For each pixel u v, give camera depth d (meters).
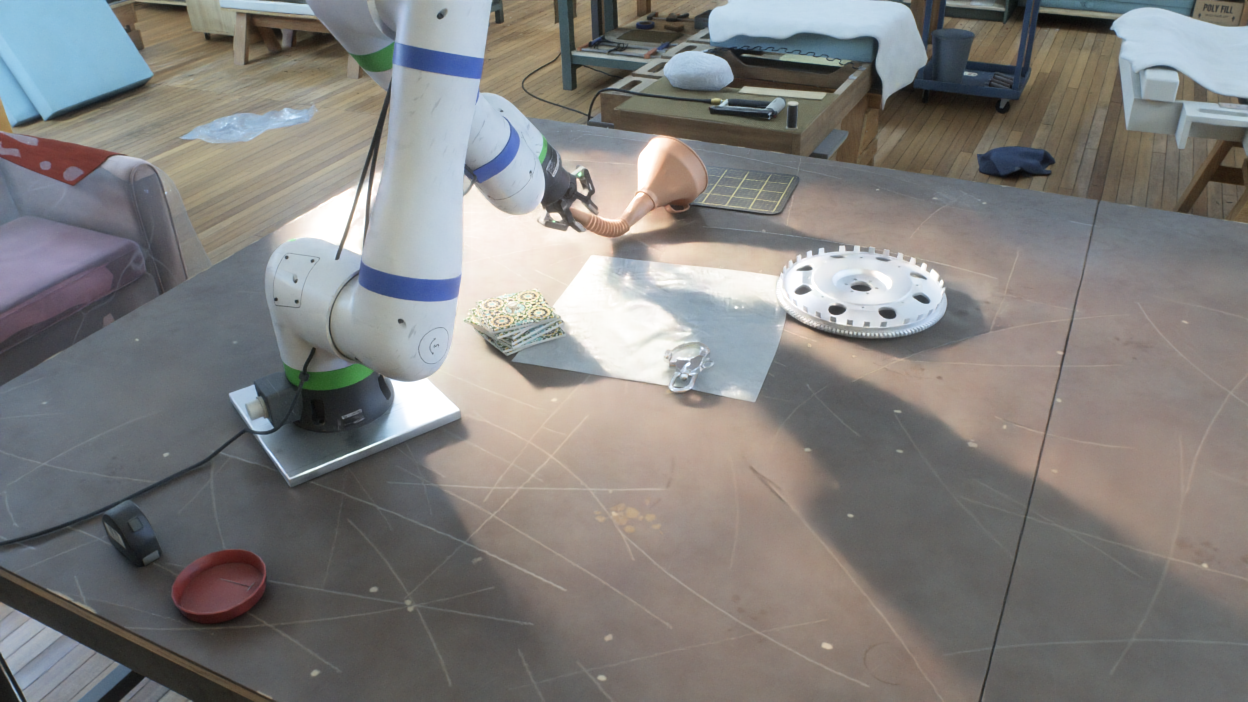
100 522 1.282
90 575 1.198
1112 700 0.999
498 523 1.260
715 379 1.520
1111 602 1.112
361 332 1.229
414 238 1.182
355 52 1.290
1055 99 5.291
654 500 1.289
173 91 5.918
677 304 1.721
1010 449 1.354
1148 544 1.188
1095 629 1.080
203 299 1.795
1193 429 1.378
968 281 1.763
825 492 1.291
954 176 4.419
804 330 1.637
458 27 1.122
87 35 5.731
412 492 1.317
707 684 1.037
